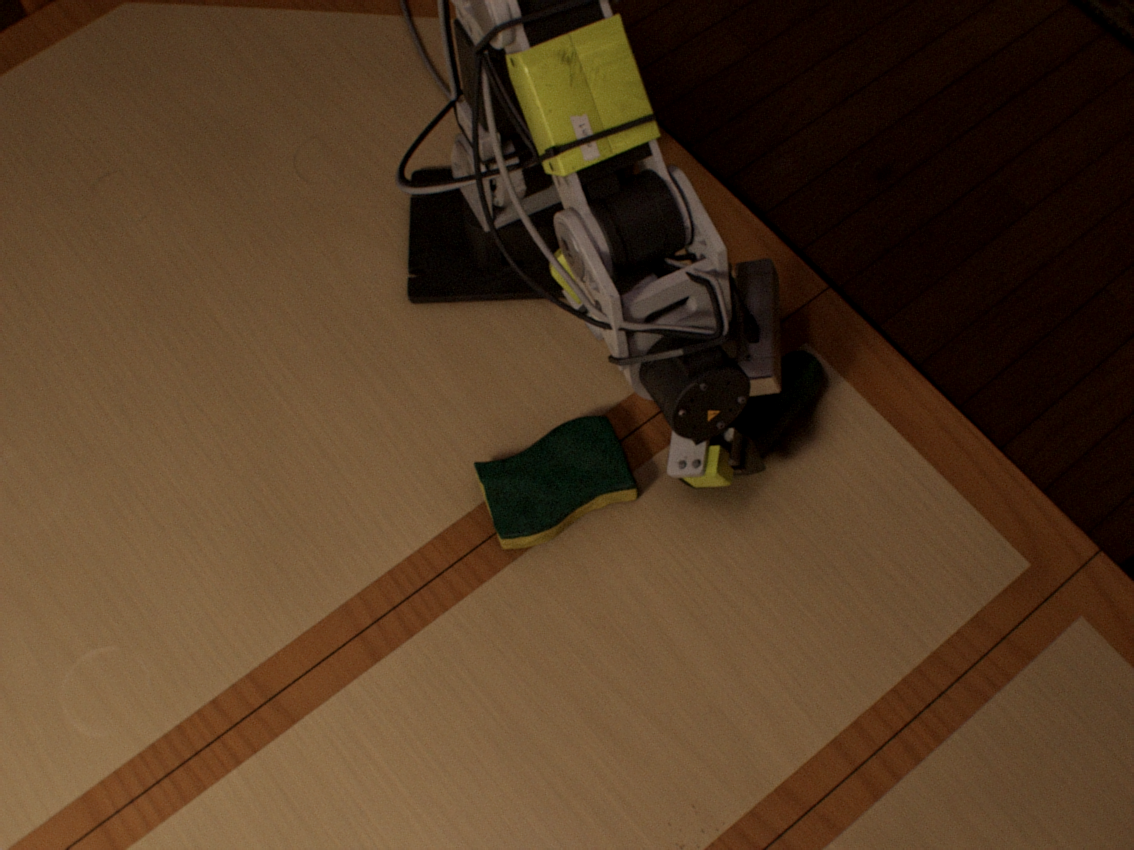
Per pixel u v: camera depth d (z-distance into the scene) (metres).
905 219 2.052
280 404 1.067
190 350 1.088
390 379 1.077
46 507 1.027
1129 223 2.054
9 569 1.004
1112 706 0.963
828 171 2.090
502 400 1.070
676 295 0.835
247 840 0.918
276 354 1.087
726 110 2.142
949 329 1.967
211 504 1.029
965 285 2.001
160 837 0.918
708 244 0.828
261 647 0.980
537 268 1.112
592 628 0.988
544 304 1.108
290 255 1.128
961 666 0.977
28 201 1.154
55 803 0.927
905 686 0.970
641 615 0.993
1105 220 2.056
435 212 1.136
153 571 1.005
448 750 0.948
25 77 1.216
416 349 1.089
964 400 1.916
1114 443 1.888
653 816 0.929
